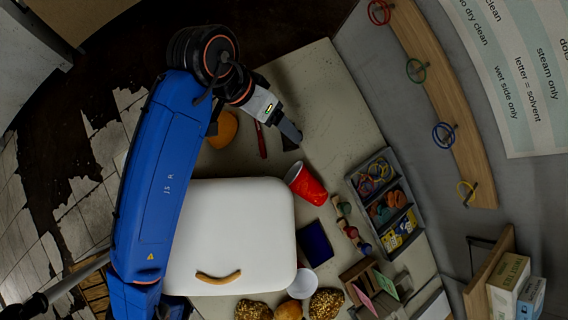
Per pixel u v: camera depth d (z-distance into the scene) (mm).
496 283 295
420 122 526
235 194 421
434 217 636
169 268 377
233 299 556
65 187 1120
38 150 1047
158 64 1371
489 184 376
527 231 319
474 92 347
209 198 409
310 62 660
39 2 522
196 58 252
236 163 590
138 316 254
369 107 695
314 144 643
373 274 601
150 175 248
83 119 1195
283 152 622
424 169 591
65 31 873
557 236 239
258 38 1553
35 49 708
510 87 267
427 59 394
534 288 240
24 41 577
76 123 1178
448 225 585
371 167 676
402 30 410
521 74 237
